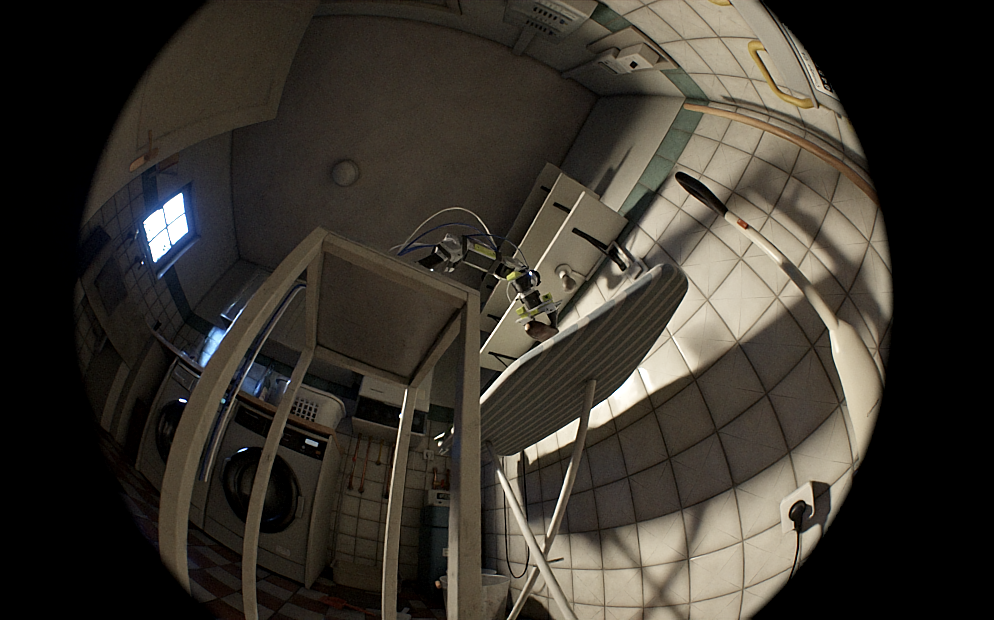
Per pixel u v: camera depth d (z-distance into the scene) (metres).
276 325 1.560
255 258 2.084
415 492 1.466
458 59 1.138
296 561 0.487
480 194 1.829
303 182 1.637
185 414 0.093
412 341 0.520
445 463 1.726
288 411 0.398
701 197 0.435
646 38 0.358
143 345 0.482
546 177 1.315
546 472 0.882
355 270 0.399
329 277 0.406
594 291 0.992
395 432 1.476
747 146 0.341
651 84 0.661
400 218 1.943
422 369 0.550
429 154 1.608
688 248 0.581
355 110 1.319
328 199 1.773
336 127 1.382
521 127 1.480
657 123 0.737
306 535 0.620
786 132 0.142
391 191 1.783
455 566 0.147
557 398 0.632
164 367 0.699
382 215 1.915
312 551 0.581
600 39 0.530
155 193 0.524
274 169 1.501
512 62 1.153
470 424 0.265
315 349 0.522
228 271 1.866
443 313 0.467
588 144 1.311
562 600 0.246
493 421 0.725
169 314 0.994
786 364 0.235
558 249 0.968
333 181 1.674
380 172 1.672
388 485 1.371
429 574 0.805
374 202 1.834
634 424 0.607
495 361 1.454
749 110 0.288
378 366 0.587
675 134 0.641
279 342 1.483
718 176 0.469
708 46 0.200
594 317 0.444
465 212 1.928
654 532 0.363
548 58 1.021
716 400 0.392
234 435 0.742
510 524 0.923
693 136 0.554
